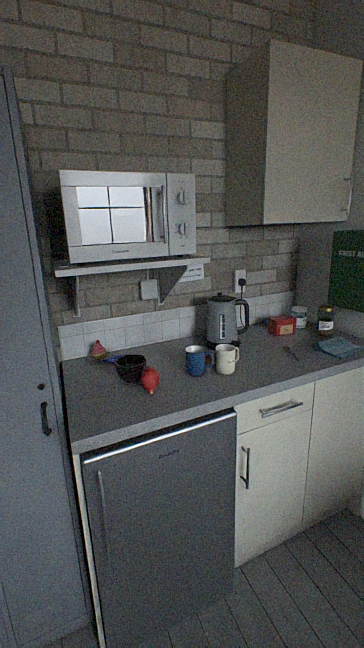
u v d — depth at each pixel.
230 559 1.229
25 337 0.889
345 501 1.678
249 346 1.455
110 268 0.992
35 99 1.136
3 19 1.050
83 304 1.375
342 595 1.295
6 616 1.070
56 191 1.193
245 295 1.725
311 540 1.525
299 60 1.193
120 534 0.979
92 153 1.253
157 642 1.174
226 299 1.388
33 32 1.090
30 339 0.896
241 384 1.109
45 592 1.112
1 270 0.827
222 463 1.090
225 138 1.468
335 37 1.420
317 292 1.711
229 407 1.044
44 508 1.035
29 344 0.898
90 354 1.430
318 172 1.352
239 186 1.418
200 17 1.301
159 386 1.121
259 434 1.190
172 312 1.554
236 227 1.602
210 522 1.134
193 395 1.051
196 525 1.108
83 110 1.206
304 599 1.287
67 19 1.121
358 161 1.394
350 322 1.541
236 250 1.634
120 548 0.991
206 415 1.051
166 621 1.159
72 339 1.382
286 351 1.379
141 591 1.072
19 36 1.077
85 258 0.967
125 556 1.007
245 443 1.170
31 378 0.922
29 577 1.072
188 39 1.302
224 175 1.509
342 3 1.369
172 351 1.437
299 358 1.301
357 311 1.368
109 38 1.186
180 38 1.288
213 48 1.351
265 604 1.277
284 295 1.829
